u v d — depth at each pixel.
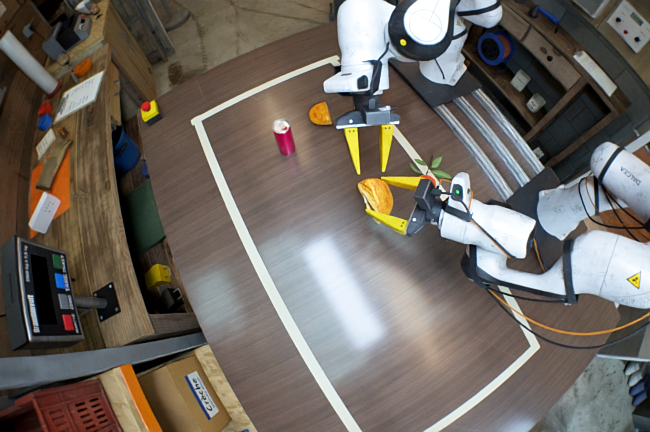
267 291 0.730
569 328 0.662
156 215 1.311
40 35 0.906
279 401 0.629
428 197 0.465
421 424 0.599
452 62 0.840
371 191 0.566
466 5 0.607
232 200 0.817
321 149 0.872
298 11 2.315
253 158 0.864
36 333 0.320
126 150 1.338
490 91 1.963
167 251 1.305
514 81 1.554
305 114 0.919
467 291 0.721
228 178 0.842
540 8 1.086
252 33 2.203
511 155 0.835
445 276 0.738
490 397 0.612
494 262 0.490
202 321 0.699
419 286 0.730
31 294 0.351
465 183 0.451
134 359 0.441
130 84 1.344
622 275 0.254
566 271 0.343
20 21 0.745
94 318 0.622
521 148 0.859
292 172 0.846
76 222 0.724
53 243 0.697
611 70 0.931
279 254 0.764
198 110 0.939
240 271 0.748
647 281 0.219
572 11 0.954
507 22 1.218
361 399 0.631
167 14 2.258
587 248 0.317
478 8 0.589
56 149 0.792
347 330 0.695
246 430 0.720
